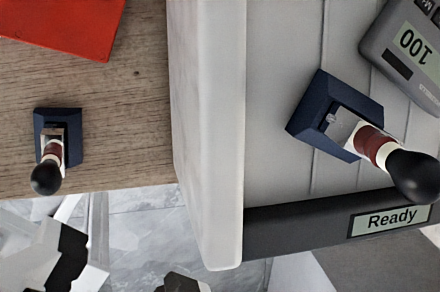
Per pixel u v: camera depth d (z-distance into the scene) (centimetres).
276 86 31.3
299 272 140.7
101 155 48.7
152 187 142.2
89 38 40.3
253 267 166.0
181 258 156.6
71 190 49.6
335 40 30.8
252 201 34.9
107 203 94.2
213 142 28.9
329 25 30.2
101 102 46.3
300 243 35.0
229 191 30.7
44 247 11.1
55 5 38.3
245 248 33.9
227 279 165.6
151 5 43.3
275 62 30.5
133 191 141.2
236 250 33.1
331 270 124.5
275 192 35.0
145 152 49.8
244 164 33.3
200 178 30.8
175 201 146.2
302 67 31.1
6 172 46.9
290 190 35.3
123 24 43.4
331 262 128.2
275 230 33.8
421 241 141.6
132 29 43.9
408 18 29.3
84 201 138.8
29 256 10.3
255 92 31.1
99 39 40.5
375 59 29.9
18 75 43.0
